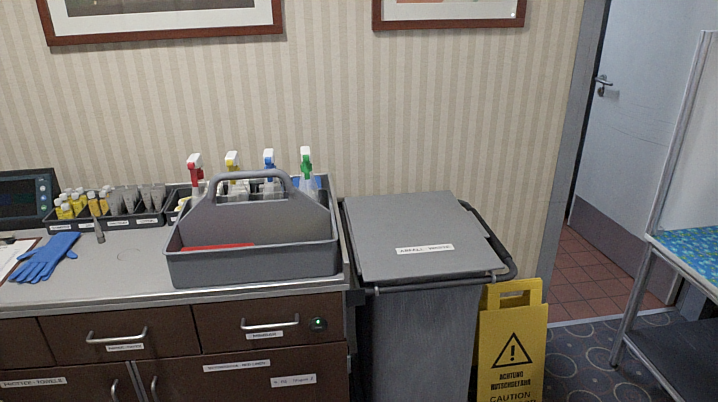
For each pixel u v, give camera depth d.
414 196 1.564
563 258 2.865
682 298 2.369
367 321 1.394
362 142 1.605
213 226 1.179
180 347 1.125
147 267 1.174
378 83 1.520
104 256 1.221
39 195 1.378
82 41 1.319
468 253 1.249
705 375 1.714
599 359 2.111
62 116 1.430
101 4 1.295
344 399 1.282
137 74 1.406
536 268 1.960
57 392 1.142
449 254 1.246
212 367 1.167
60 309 1.032
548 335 2.265
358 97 1.532
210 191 1.131
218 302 1.082
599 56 2.850
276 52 1.434
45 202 1.380
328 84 1.500
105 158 1.509
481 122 1.629
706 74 1.511
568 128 1.676
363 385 1.603
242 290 1.072
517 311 1.734
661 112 2.325
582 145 3.120
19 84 1.369
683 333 1.925
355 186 1.676
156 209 1.396
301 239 1.230
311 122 1.549
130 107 1.447
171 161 1.544
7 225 1.347
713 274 1.524
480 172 1.718
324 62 1.467
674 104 2.240
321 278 1.098
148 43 1.371
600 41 2.808
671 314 2.369
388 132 1.601
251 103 1.494
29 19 1.294
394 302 1.243
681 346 1.858
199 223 1.170
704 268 1.557
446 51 1.501
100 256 1.222
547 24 1.503
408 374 1.366
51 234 1.322
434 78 1.537
